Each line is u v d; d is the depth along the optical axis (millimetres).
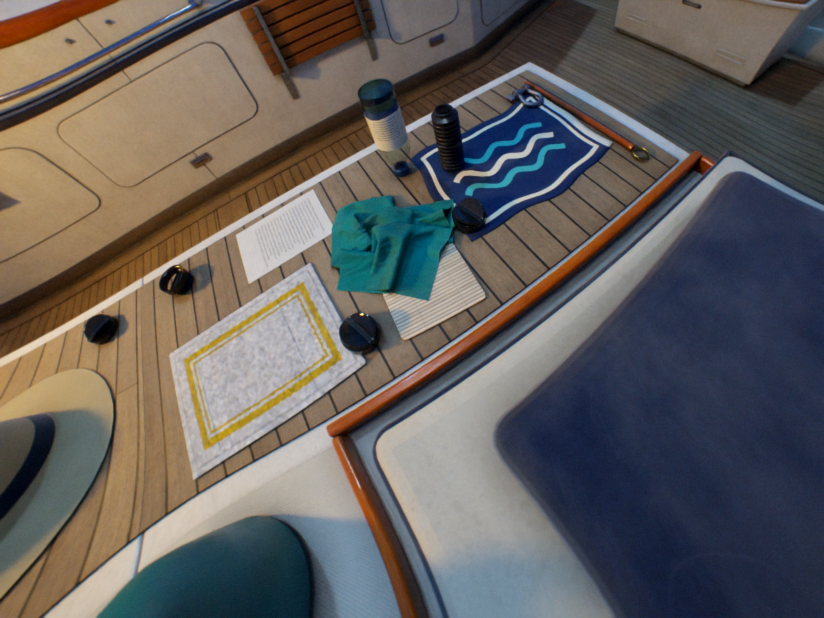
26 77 982
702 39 1589
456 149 669
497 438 251
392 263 581
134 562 376
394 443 329
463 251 600
